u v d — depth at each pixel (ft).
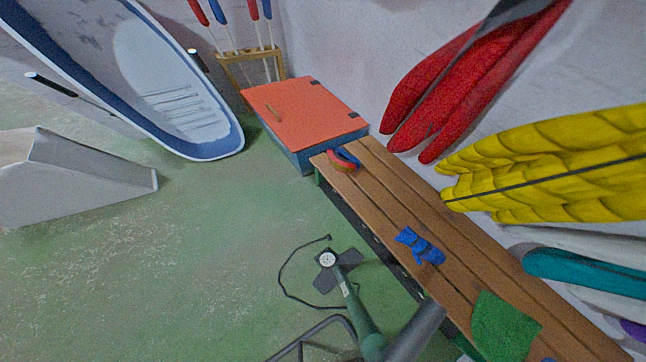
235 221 2.617
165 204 2.670
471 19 1.000
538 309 1.482
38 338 1.850
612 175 0.662
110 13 1.786
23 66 1.863
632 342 1.364
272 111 2.091
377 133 2.384
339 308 2.147
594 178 0.695
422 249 1.569
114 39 1.953
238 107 3.626
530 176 0.853
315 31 2.138
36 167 1.624
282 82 2.587
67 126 3.283
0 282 2.061
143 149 3.146
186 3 2.003
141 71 2.245
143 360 1.824
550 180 0.792
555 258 1.139
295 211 2.763
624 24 0.675
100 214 2.529
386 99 1.882
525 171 0.884
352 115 2.313
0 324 1.883
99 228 2.434
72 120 3.364
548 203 0.896
